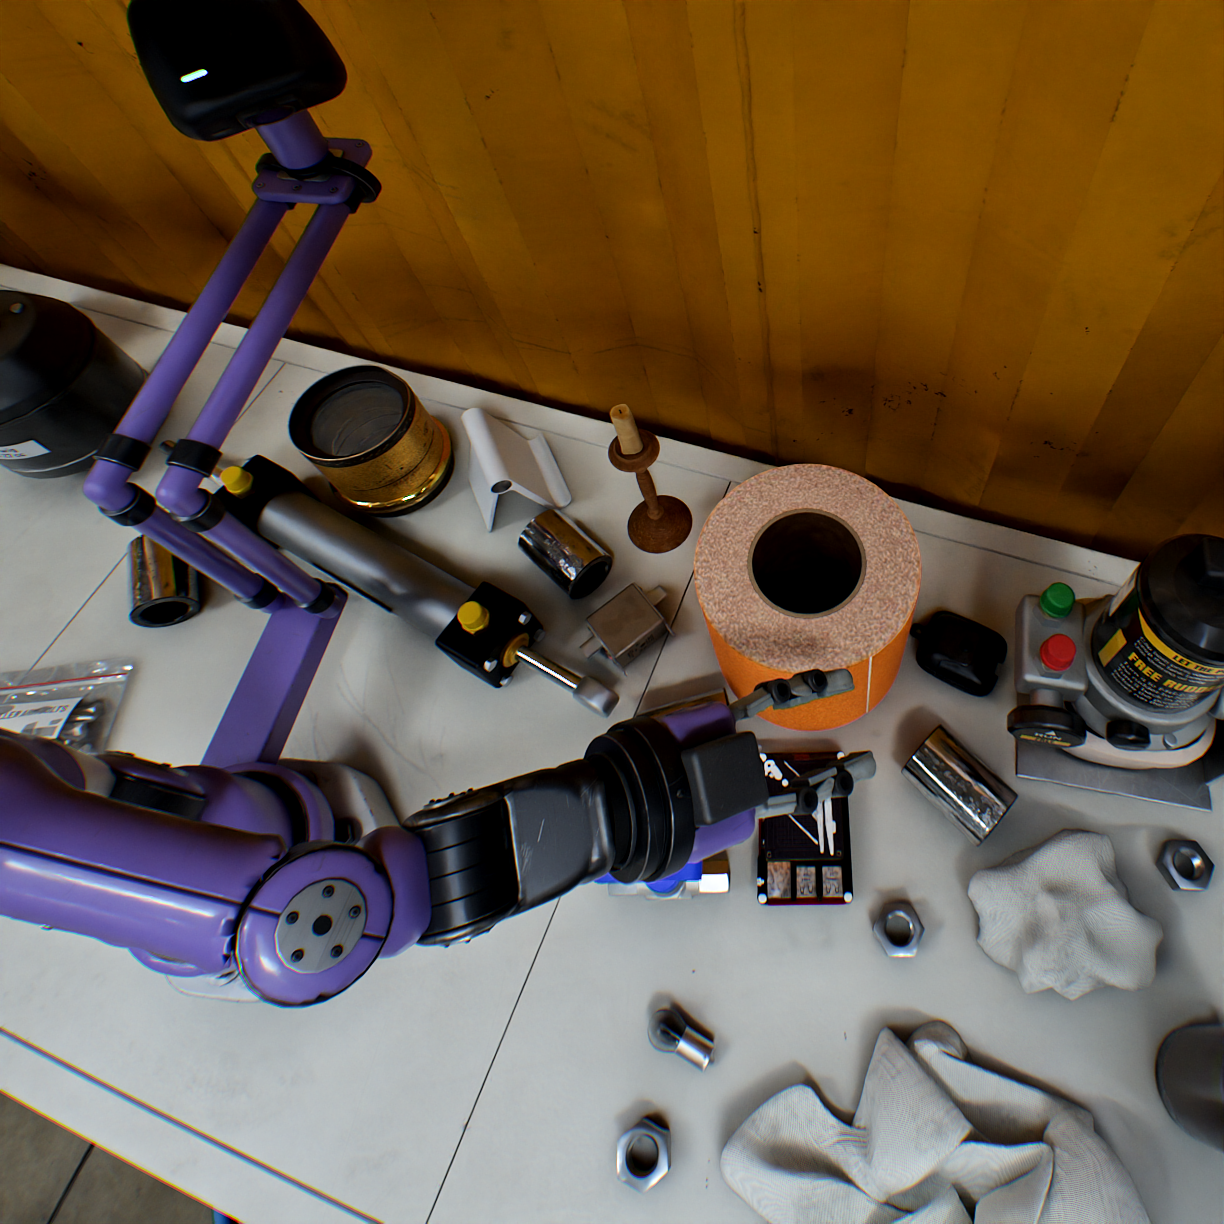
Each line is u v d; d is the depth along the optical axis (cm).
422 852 33.0
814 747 66.6
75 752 41.9
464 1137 54.3
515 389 114.7
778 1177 50.5
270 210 57.8
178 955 28.8
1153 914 59.8
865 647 55.6
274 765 57.9
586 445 83.3
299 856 30.3
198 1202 122.6
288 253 96.5
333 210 57.4
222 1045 57.4
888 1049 53.7
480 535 78.1
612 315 91.1
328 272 97.2
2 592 76.7
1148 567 49.8
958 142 60.7
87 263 121.0
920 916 60.1
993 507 93.3
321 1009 58.4
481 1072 56.1
